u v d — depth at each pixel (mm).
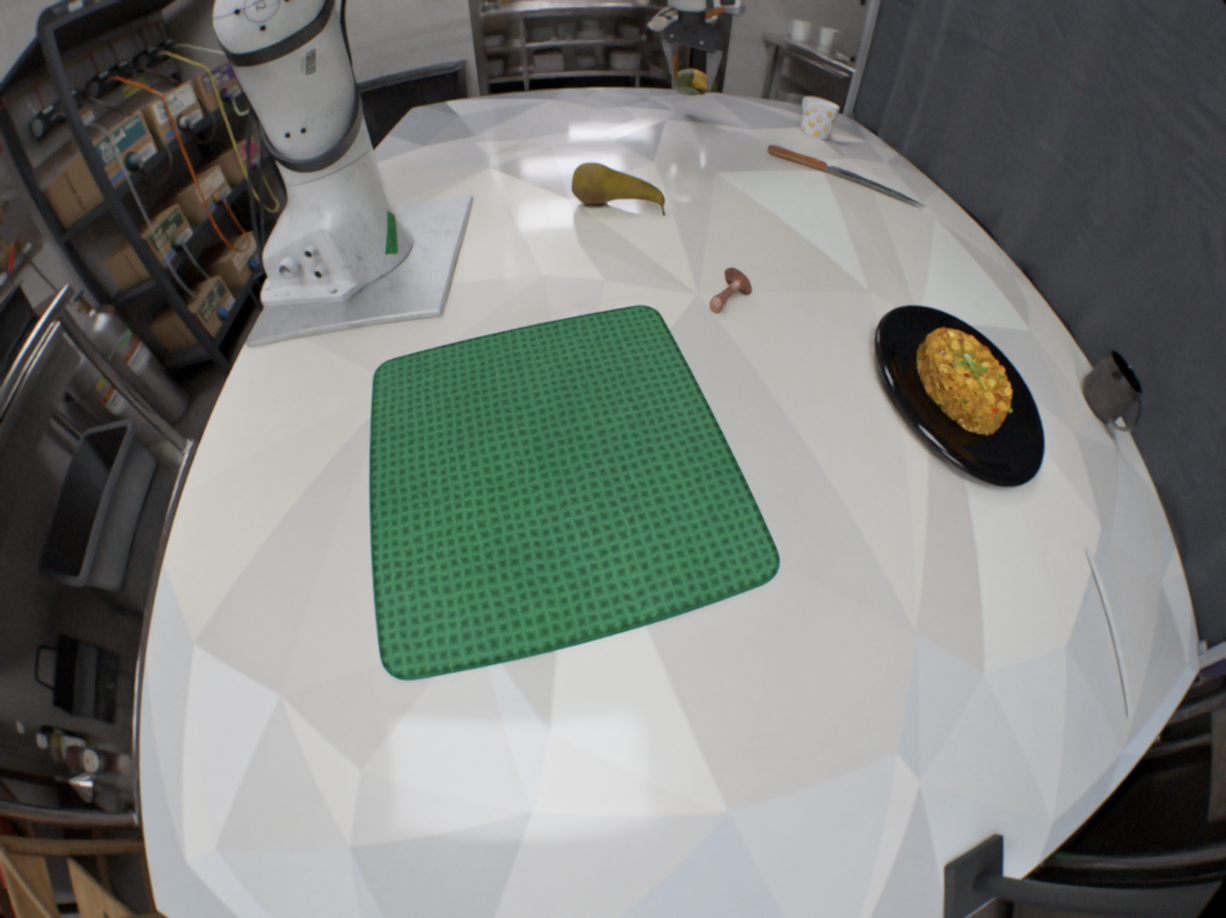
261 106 263
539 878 187
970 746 210
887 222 596
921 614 273
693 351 413
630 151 686
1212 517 197
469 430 360
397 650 263
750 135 774
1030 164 481
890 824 190
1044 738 196
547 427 362
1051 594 266
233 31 162
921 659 254
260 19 166
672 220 547
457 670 259
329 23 227
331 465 343
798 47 1210
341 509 321
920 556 299
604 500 327
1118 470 335
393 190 626
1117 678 201
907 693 242
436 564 298
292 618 271
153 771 176
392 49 1347
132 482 839
